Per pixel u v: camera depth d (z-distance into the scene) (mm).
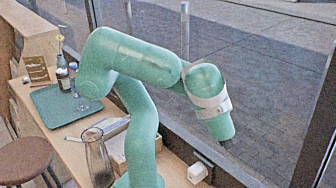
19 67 1618
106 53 517
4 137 2729
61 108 1253
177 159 963
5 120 2537
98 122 1140
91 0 1249
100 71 552
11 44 2308
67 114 1212
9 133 2617
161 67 521
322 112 558
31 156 1426
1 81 2375
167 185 871
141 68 525
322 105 552
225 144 569
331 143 584
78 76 564
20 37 2135
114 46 516
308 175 644
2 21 2196
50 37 1666
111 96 1260
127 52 519
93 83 559
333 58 502
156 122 732
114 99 1244
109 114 1205
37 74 1425
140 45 529
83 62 542
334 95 526
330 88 527
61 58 1481
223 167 788
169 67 522
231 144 572
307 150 620
